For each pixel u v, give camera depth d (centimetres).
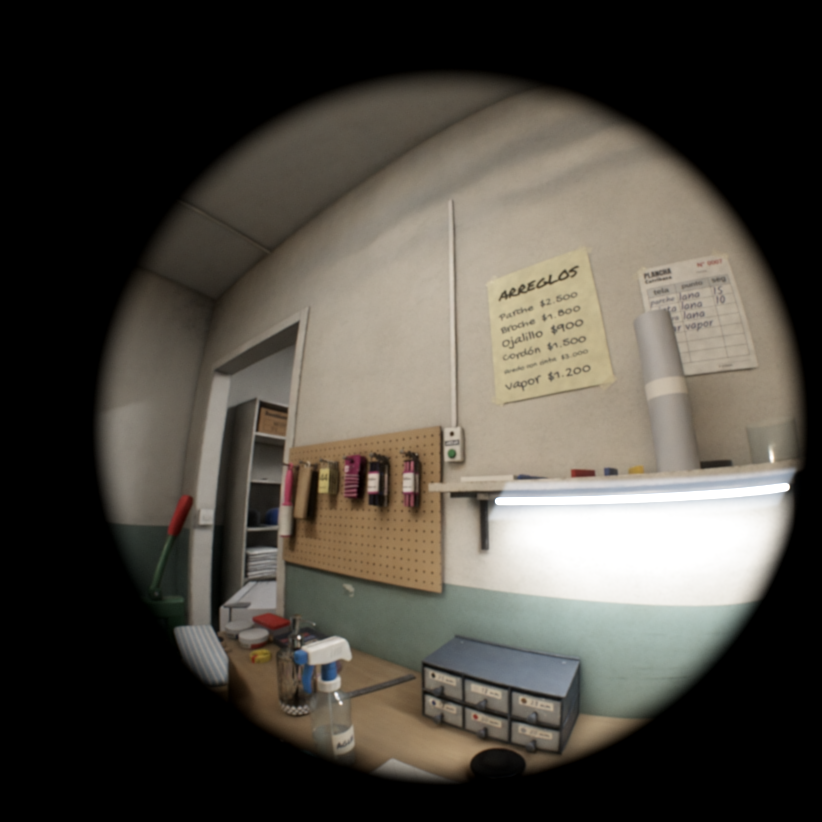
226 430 214.0
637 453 59.7
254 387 236.3
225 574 191.7
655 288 62.6
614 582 57.3
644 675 50.6
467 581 73.1
